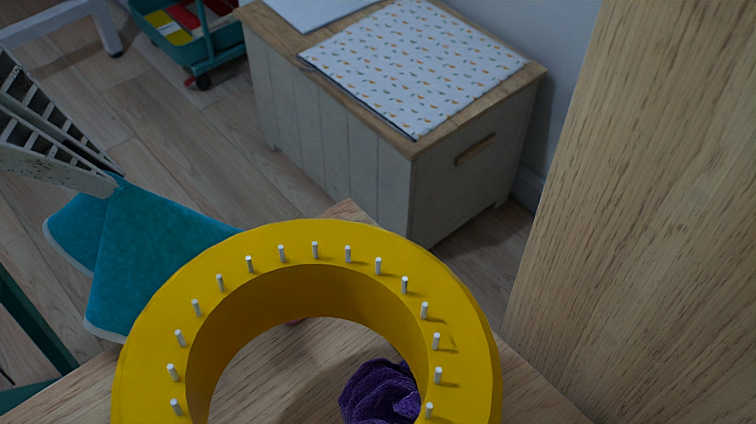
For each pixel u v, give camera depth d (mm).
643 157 351
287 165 1830
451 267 1616
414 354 379
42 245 1660
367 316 406
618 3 314
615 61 333
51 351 1110
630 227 385
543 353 538
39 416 474
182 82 2052
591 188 394
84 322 492
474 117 1317
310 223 393
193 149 1870
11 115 387
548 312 501
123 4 2239
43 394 485
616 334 449
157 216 450
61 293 1571
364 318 411
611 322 446
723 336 372
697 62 298
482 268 1614
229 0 2114
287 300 402
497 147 1498
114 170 432
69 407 478
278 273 377
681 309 387
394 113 1312
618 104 346
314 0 1553
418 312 355
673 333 404
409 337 377
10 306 993
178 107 1980
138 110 1972
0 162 390
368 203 1535
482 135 1411
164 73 2079
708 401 411
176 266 471
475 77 1381
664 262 379
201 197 1758
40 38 2193
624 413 491
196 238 475
